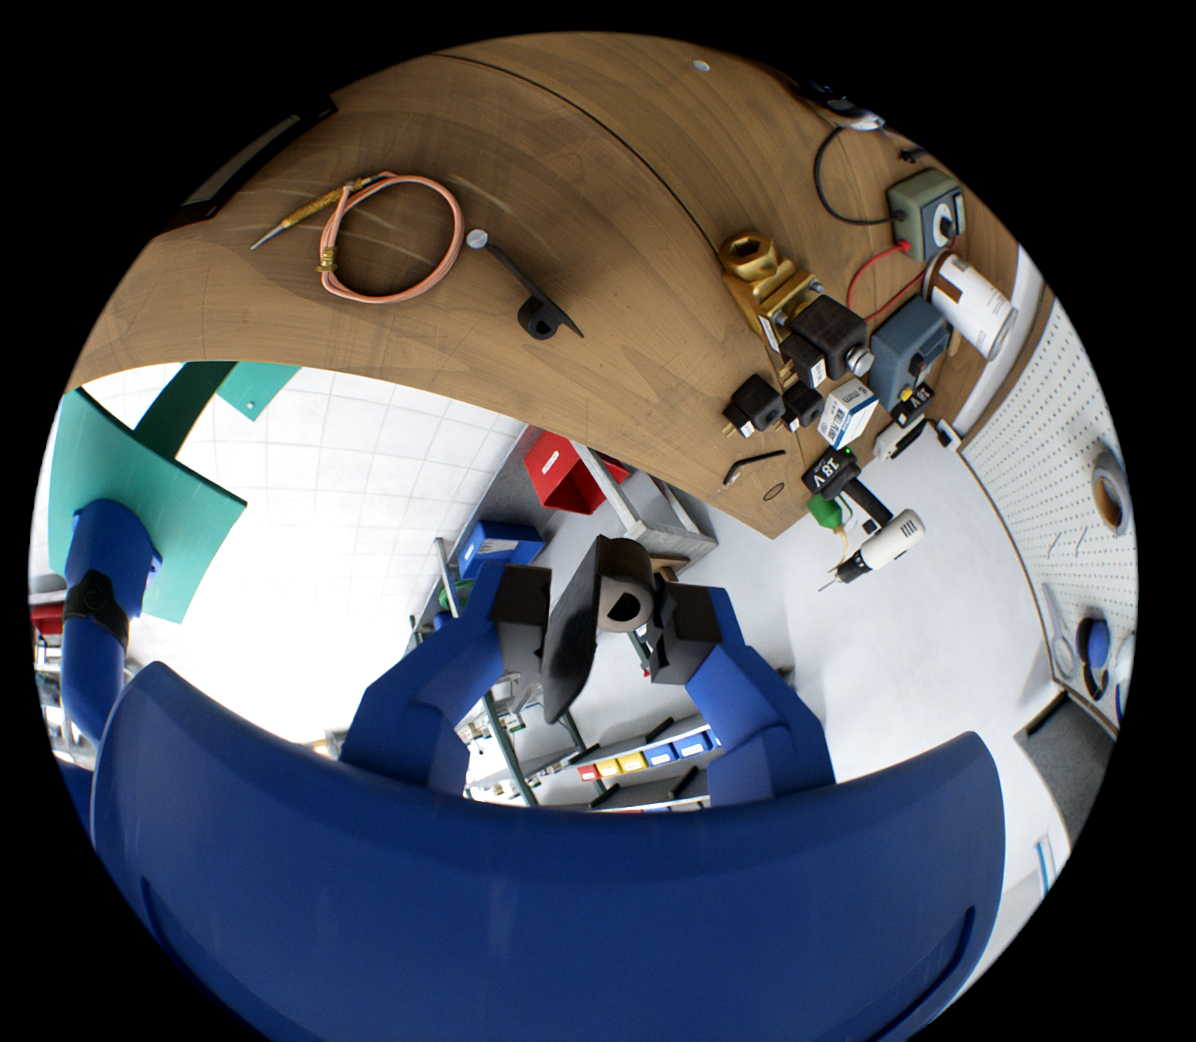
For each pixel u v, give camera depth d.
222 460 0.564
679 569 0.989
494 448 1.223
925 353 0.156
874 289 0.134
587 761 1.198
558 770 1.396
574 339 0.149
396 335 0.104
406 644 2.459
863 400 0.259
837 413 0.292
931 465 0.515
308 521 1.010
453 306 0.105
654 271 0.120
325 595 1.434
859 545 0.708
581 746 1.493
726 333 0.174
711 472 0.354
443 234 0.071
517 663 0.063
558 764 1.415
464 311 0.110
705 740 0.859
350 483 0.996
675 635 0.056
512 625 0.053
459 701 0.053
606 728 1.415
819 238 0.094
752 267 0.102
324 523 1.070
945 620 0.519
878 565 0.415
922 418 0.384
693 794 0.886
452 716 0.053
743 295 0.128
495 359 0.142
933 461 0.508
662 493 1.110
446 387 0.143
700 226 0.095
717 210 0.084
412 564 1.622
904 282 0.115
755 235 0.091
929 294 0.110
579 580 0.075
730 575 1.005
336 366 0.100
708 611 0.060
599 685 1.435
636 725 1.295
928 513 0.545
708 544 0.956
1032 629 0.270
